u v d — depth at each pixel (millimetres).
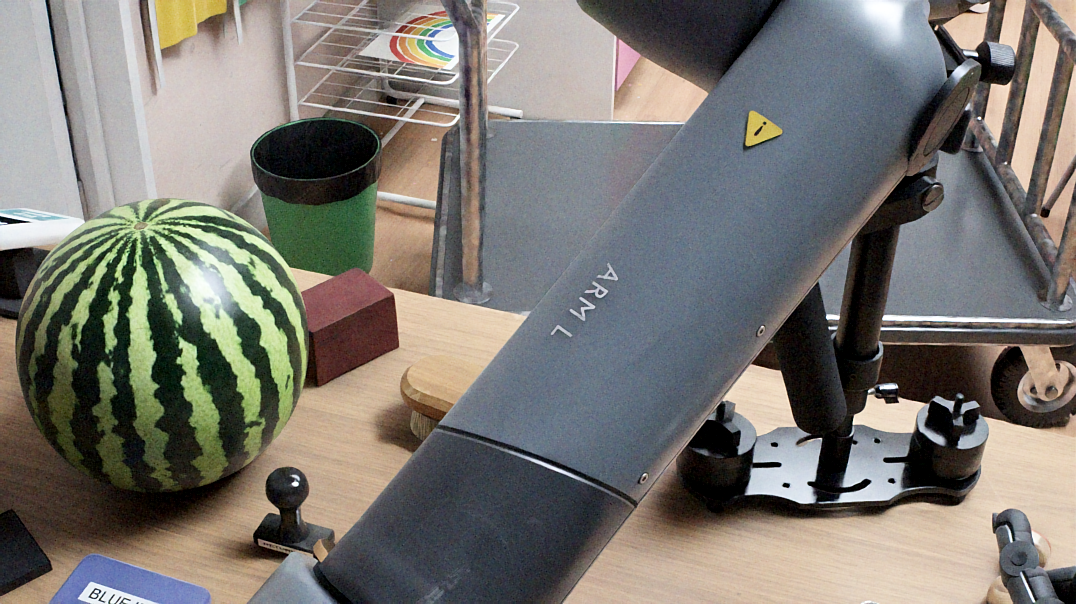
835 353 875
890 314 2144
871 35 395
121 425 839
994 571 882
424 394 961
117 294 828
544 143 2559
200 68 2508
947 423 925
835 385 850
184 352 830
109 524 921
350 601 394
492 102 3246
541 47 3109
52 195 2467
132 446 850
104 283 832
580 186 2438
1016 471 957
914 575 881
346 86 3143
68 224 1124
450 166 2494
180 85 2456
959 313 2148
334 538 903
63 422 852
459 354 1064
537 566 394
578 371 392
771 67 400
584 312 396
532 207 2383
